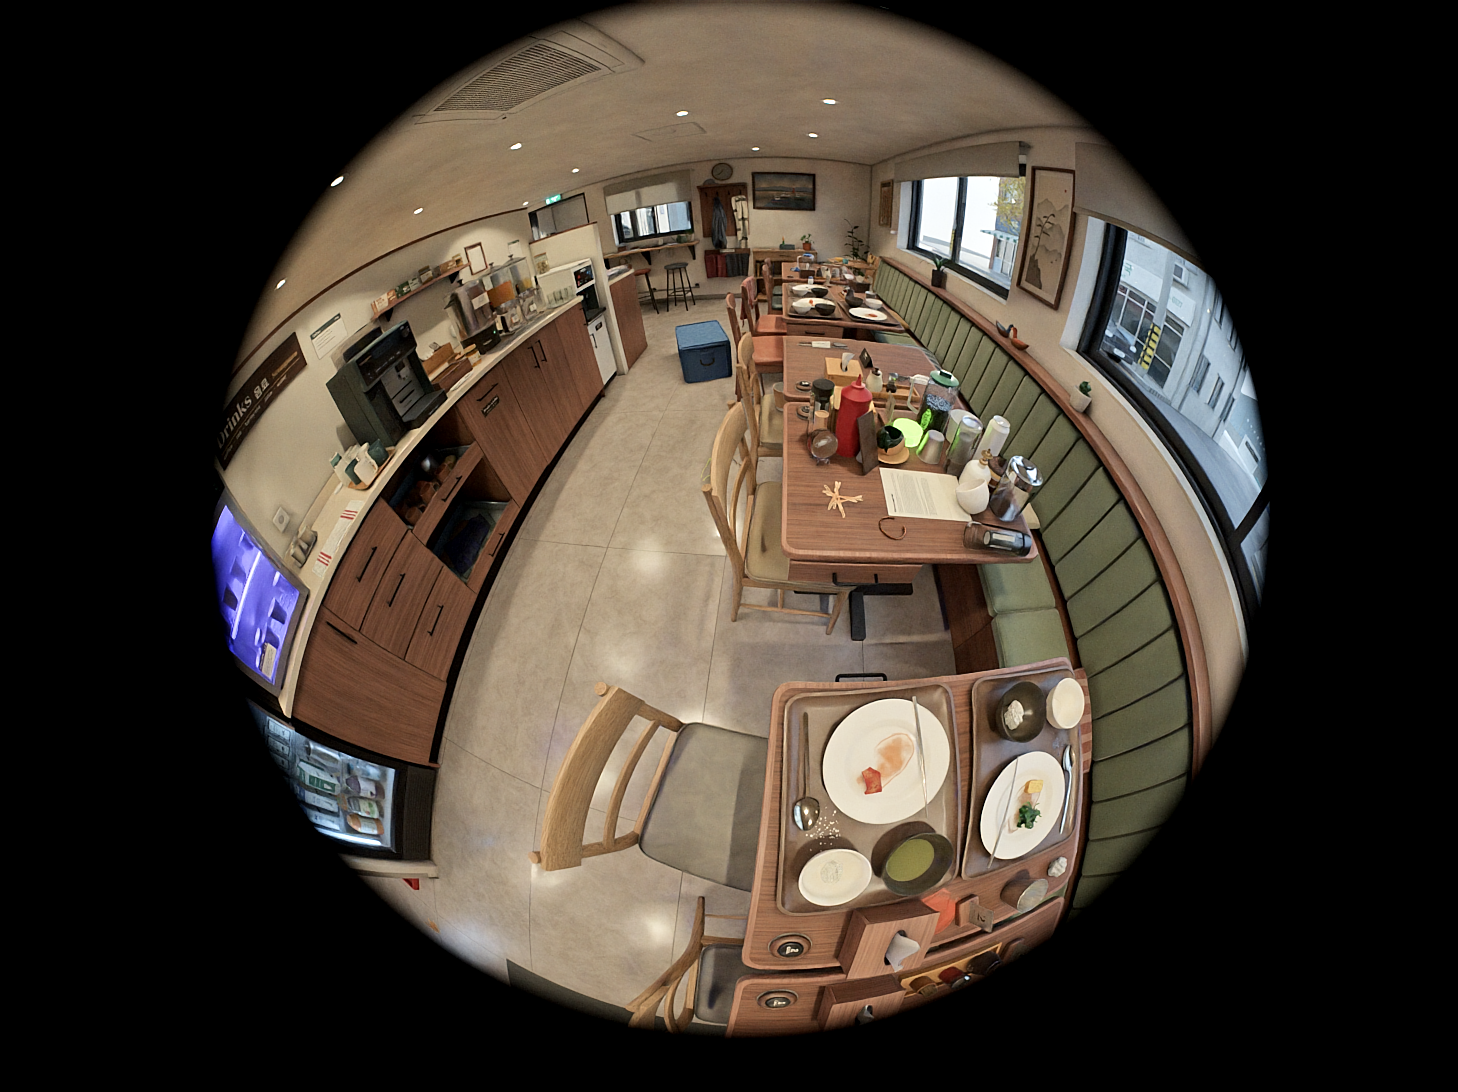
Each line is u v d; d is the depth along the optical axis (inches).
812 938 8.73
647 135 55.78
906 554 27.84
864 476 34.14
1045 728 15.77
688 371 101.80
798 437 38.58
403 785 22.77
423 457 49.27
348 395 26.25
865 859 11.59
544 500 74.76
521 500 67.17
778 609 48.28
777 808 16.08
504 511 61.85
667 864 19.53
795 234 139.80
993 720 17.54
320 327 19.05
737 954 11.60
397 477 47.98
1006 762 15.09
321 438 26.77
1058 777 12.17
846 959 6.24
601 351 97.87
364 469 28.15
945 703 19.02
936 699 19.48
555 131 33.70
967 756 16.38
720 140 72.60
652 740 42.17
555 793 14.44
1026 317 42.04
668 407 96.32
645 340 126.67
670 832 21.60
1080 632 27.35
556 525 69.50
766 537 43.09
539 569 62.17
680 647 51.96
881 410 42.00
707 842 21.02
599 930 18.73
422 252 37.07
